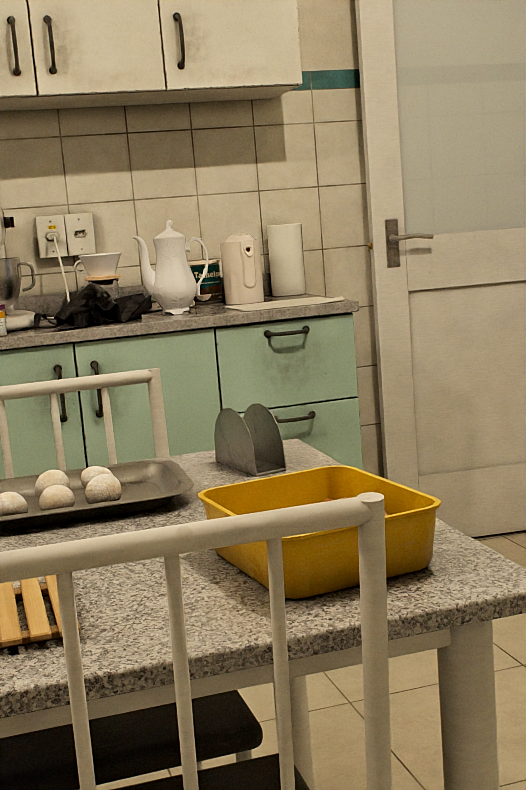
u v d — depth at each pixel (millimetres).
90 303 2727
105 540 753
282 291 3220
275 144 3270
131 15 2798
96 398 2699
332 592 973
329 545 954
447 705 998
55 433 1605
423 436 3396
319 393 2874
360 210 3382
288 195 3306
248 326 2788
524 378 3429
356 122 3335
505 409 3434
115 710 895
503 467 3450
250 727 1340
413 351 3344
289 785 843
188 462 1554
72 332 2643
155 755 1302
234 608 952
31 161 3068
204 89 2900
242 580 1025
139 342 2710
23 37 2729
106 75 2802
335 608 933
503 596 932
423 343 3346
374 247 3253
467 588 956
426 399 3378
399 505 1076
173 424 2768
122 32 2798
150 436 2755
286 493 1162
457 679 984
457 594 943
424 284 3302
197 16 2849
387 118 3197
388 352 3315
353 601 946
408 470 3390
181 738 809
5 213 3068
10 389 1576
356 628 894
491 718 996
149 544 757
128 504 1291
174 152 3184
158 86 2846
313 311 2820
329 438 2902
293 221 3323
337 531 954
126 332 2683
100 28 2780
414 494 1049
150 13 2812
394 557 989
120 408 2721
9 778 1258
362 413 3487
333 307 2834
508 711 2285
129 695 896
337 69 3292
